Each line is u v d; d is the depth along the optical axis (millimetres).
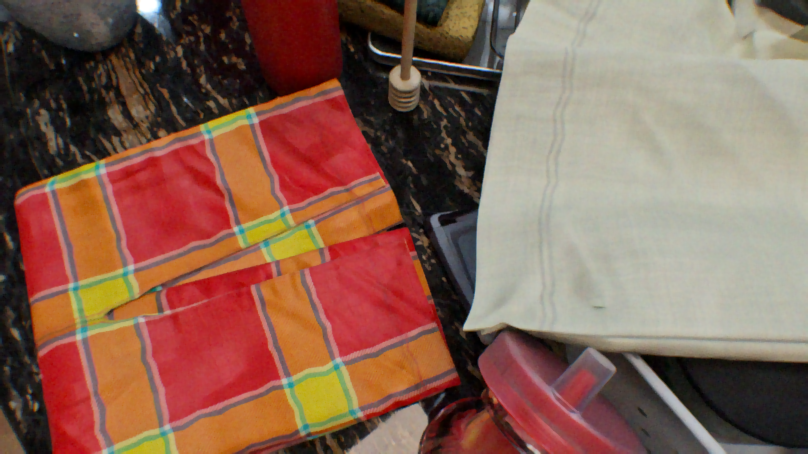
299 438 314
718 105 298
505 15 433
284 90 390
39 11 337
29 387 324
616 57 305
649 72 302
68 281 333
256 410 313
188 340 330
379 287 348
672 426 252
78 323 322
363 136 393
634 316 231
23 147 375
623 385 272
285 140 375
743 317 222
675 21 338
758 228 257
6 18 370
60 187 349
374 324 340
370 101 403
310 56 359
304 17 328
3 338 333
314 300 342
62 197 348
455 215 366
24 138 377
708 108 299
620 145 309
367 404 320
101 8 354
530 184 314
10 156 372
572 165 310
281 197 364
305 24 333
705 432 230
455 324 351
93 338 320
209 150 364
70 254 340
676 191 303
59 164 372
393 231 363
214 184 363
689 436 242
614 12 340
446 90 410
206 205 359
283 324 336
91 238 346
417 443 326
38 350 320
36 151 375
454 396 336
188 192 360
